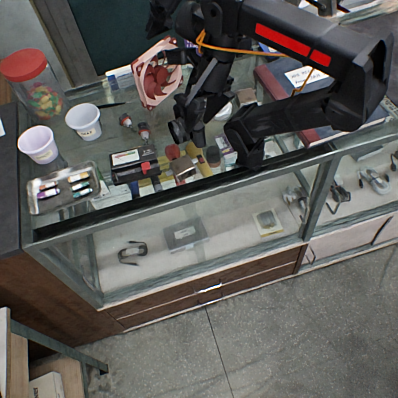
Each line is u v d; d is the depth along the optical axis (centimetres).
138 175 84.5
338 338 146.5
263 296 158.6
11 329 85.5
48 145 85.5
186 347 150.5
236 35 56.7
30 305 103.9
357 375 138.7
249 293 159.9
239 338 150.3
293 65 97.4
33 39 200.2
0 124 99.4
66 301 108.8
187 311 158.4
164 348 151.1
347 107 51.0
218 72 64.2
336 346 145.0
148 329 155.9
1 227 81.2
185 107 68.9
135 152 85.7
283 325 151.3
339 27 49.4
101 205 137.0
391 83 92.7
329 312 152.3
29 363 153.2
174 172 81.1
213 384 142.1
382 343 143.8
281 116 63.3
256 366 144.0
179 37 229.6
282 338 148.6
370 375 138.3
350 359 141.9
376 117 84.7
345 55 47.4
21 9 186.4
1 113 102.3
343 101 50.7
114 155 85.8
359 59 45.7
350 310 151.8
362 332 146.8
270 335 149.7
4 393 73.7
